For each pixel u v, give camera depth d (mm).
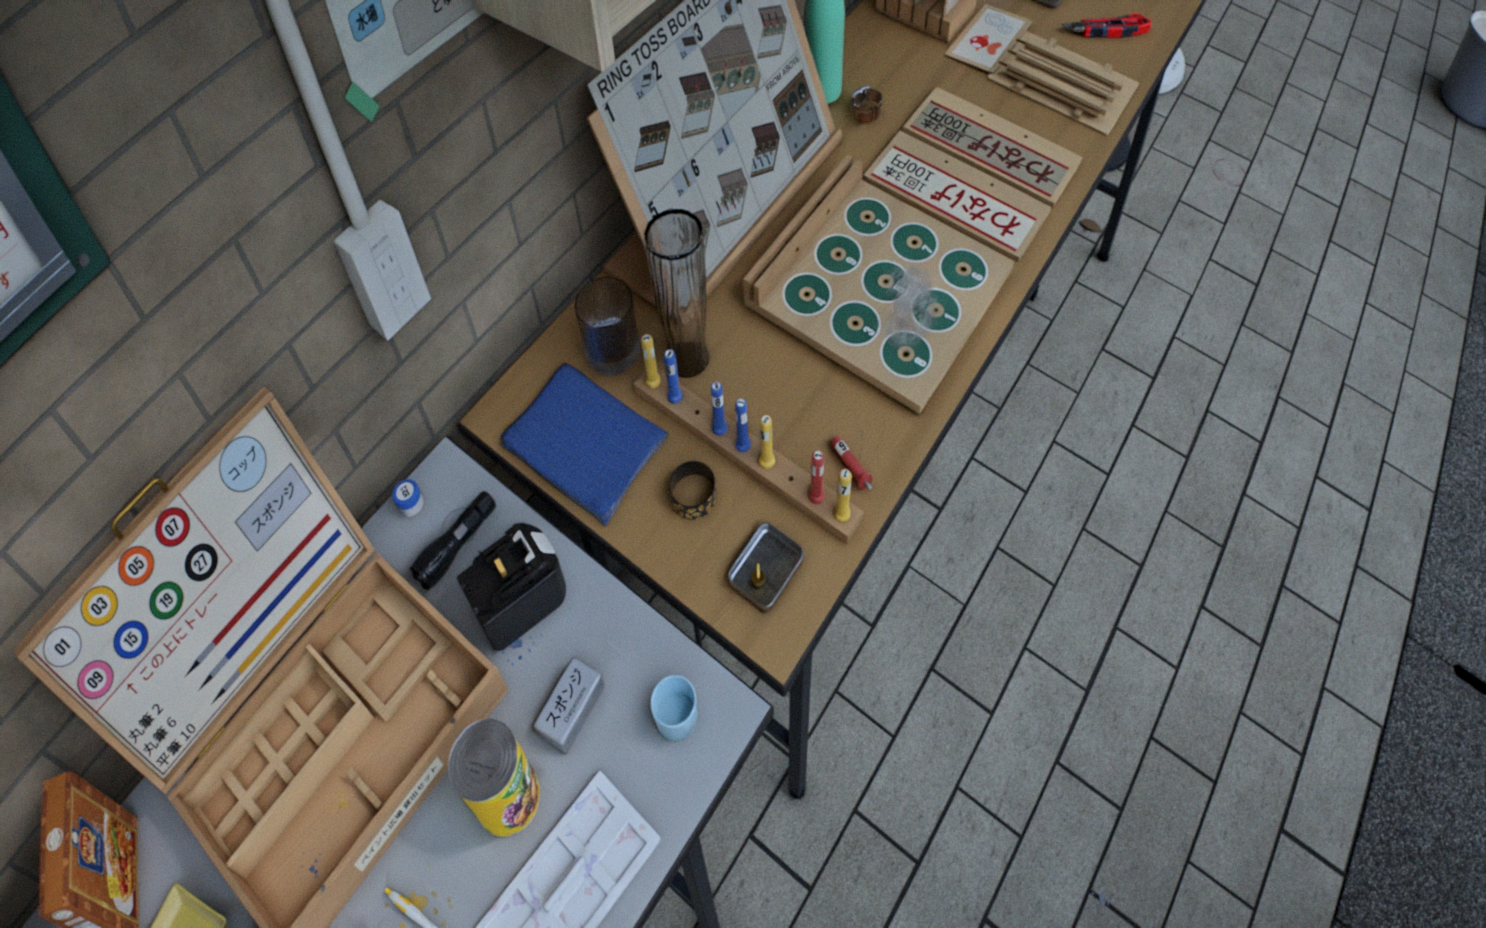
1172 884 1581
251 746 1007
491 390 1277
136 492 887
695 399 1238
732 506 1167
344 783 988
